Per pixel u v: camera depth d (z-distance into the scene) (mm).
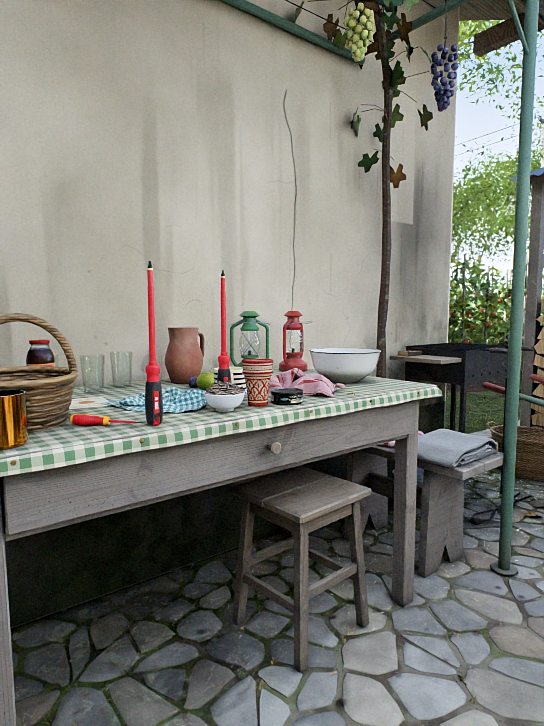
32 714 1213
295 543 1354
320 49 2130
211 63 1812
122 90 1619
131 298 1696
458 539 1957
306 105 2107
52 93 1490
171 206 1760
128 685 1307
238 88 1892
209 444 1100
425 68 2585
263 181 2000
